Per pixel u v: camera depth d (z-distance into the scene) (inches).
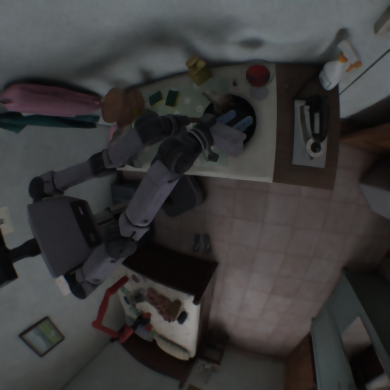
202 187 57.72
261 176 22.68
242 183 54.43
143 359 63.40
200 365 59.37
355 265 39.02
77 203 21.62
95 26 10.16
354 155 34.70
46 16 6.31
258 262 57.63
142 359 63.29
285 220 50.04
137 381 49.79
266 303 59.48
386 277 28.50
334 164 17.52
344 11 5.34
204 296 52.50
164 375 56.06
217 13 10.17
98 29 10.78
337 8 5.41
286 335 57.58
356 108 23.06
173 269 61.63
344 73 14.09
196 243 67.90
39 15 5.82
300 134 18.55
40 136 38.52
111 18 9.64
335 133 16.47
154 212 15.68
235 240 60.17
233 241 60.63
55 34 9.07
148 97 28.07
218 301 71.26
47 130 40.49
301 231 47.98
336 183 39.54
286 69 17.20
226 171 24.90
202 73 20.20
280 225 51.17
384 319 16.81
